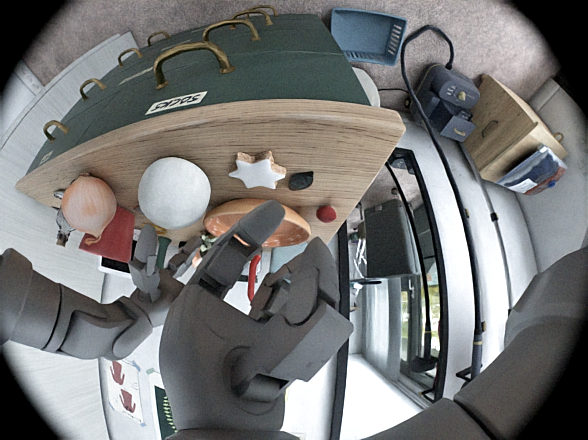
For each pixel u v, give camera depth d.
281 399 0.065
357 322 0.452
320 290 0.076
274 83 0.139
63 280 0.307
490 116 0.461
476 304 0.324
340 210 0.230
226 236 0.121
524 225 0.549
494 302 0.430
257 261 0.355
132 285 0.505
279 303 0.132
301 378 0.059
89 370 0.300
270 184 0.162
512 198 0.619
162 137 0.112
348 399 0.360
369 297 0.478
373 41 0.494
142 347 0.422
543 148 0.244
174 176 0.118
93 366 0.325
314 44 0.196
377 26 0.426
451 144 0.753
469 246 0.384
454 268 0.504
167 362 0.055
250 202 0.192
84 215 0.126
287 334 0.061
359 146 0.121
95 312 0.089
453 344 0.399
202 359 0.057
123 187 0.180
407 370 0.379
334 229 0.304
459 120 0.502
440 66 0.454
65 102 0.240
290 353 0.054
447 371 0.362
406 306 0.459
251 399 0.054
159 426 0.298
